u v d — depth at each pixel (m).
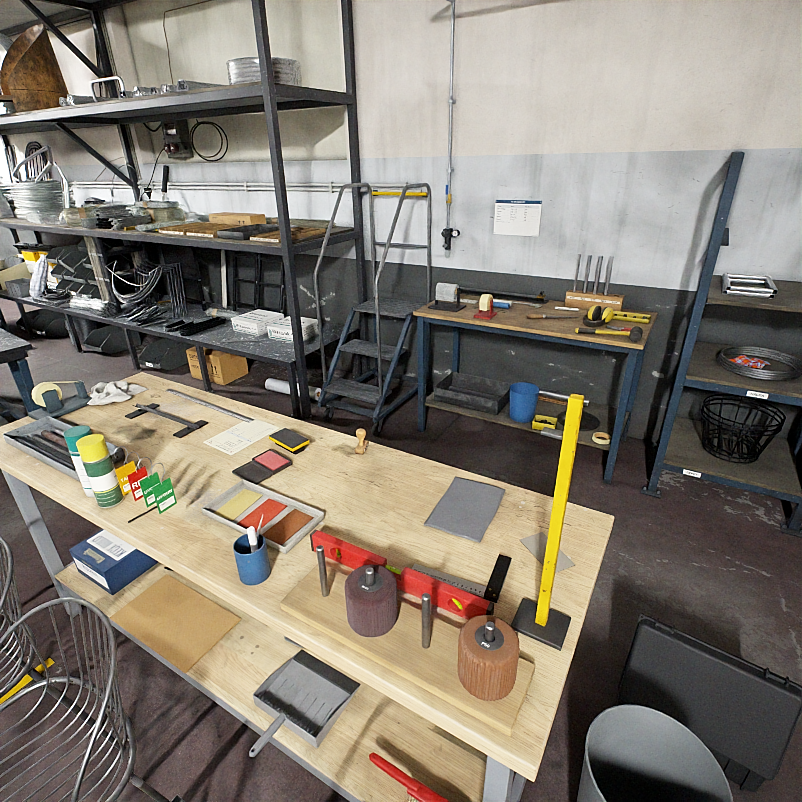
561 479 0.816
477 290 3.363
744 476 2.495
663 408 3.098
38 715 1.721
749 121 2.365
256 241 3.222
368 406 3.772
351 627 0.950
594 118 2.685
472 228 3.280
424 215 3.421
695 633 1.946
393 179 3.435
